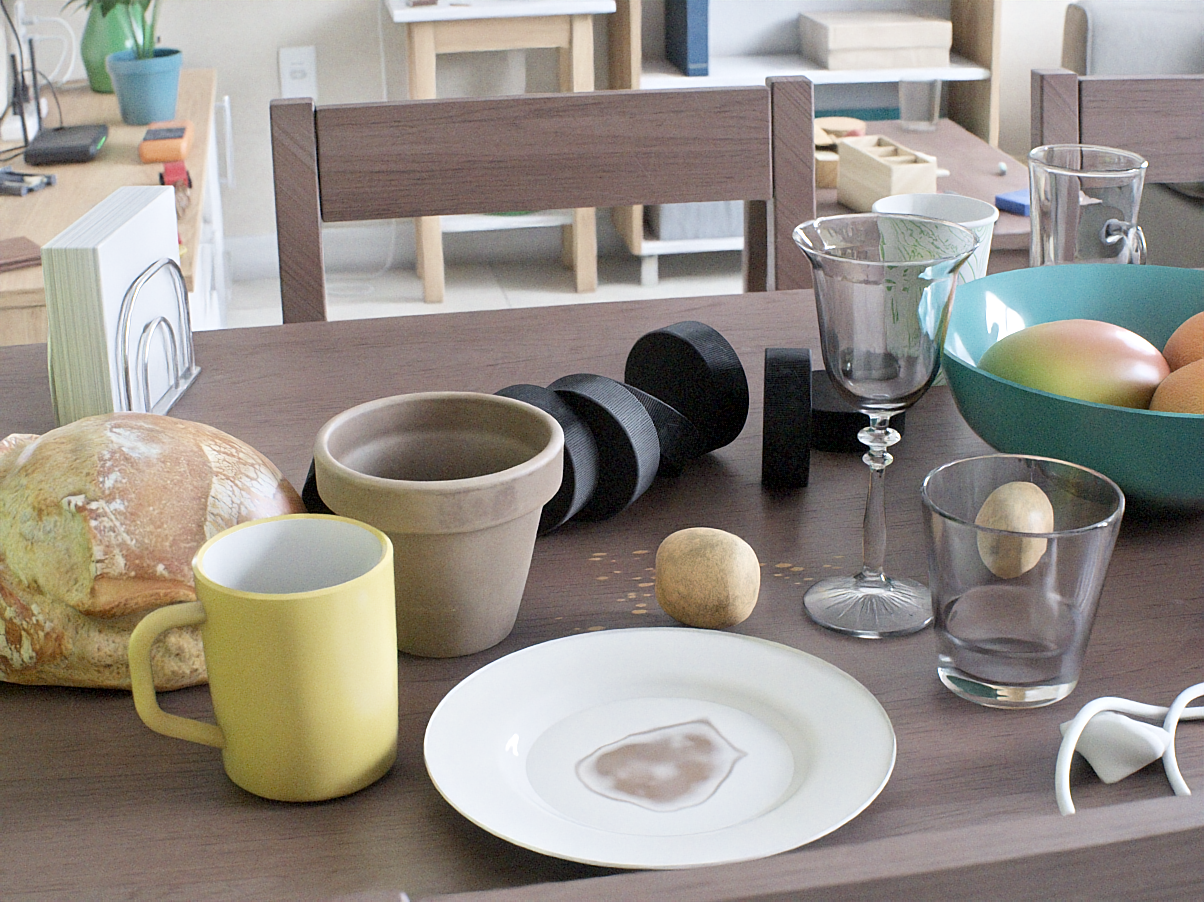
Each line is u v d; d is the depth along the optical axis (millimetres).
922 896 474
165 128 3076
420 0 3709
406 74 4038
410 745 796
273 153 1389
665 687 820
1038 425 952
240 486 869
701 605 869
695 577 867
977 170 3140
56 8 3857
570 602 921
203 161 3007
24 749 793
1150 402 1026
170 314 1204
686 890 465
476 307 3910
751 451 1099
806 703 792
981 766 769
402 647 871
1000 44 3925
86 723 814
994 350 1033
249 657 725
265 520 781
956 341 1087
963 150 3282
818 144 3143
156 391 1179
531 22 3767
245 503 863
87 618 818
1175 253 3678
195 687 845
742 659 827
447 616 852
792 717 788
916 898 473
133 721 816
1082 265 1147
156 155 2999
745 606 873
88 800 755
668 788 745
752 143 1434
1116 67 3962
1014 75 4260
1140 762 743
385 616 745
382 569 736
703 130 1427
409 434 909
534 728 790
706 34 3844
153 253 1165
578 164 1421
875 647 870
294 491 921
